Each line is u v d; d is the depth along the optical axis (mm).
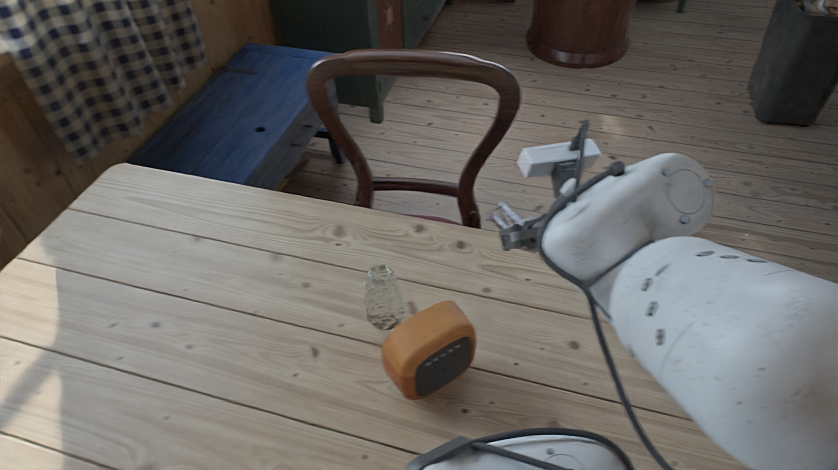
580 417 814
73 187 1611
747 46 2973
